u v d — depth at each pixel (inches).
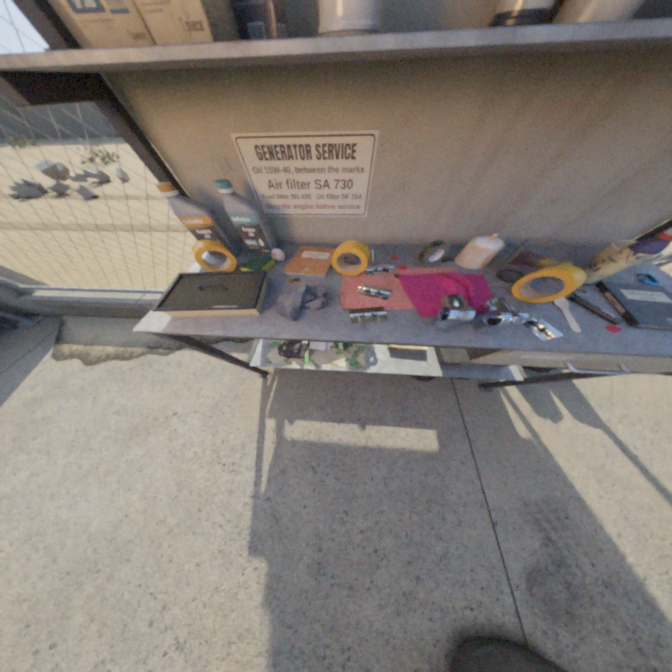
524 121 14.42
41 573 29.68
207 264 21.59
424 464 36.88
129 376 49.59
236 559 30.08
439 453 37.89
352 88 13.43
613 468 35.83
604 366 19.25
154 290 48.75
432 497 33.96
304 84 13.39
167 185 17.09
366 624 26.22
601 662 24.13
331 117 14.85
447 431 40.20
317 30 11.41
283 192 20.44
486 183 18.46
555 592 27.46
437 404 43.55
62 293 53.44
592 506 32.78
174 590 28.37
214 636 25.93
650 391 44.19
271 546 30.83
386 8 10.65
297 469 36.87
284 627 26.23
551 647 24.84
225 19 9.22
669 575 28.14
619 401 43.02
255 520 32.71
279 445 39.38
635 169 16.73
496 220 21.93
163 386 47.72
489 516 32.33
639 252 16.07
